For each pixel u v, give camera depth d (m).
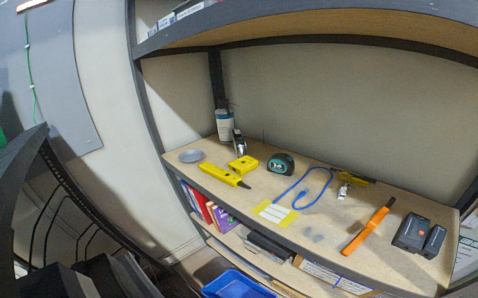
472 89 0.202
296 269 0.583
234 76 0.692
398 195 0.395
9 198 0.078
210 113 0.802
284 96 0.591
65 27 0.250
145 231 0.766
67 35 0.271
